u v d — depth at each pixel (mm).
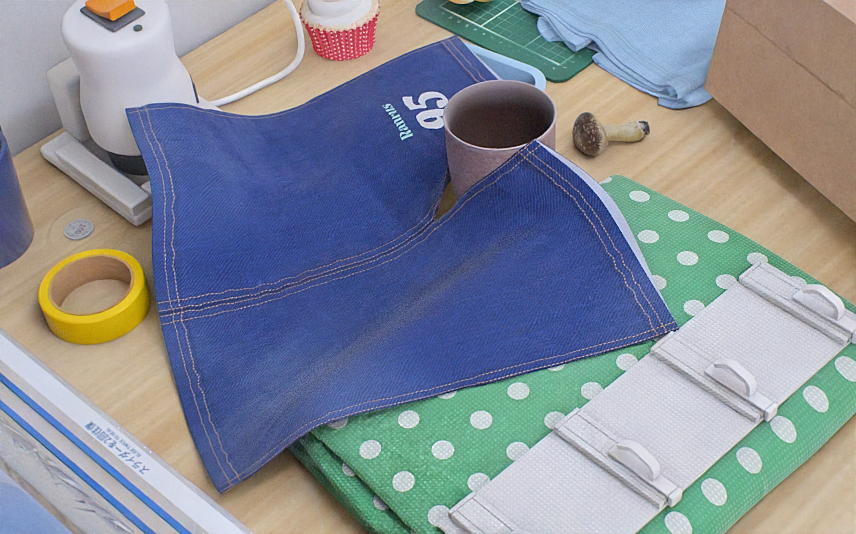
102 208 1099
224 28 1281
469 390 885
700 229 976
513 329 913
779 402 856
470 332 912
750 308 914
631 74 1168
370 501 845
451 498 827
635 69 1169
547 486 823
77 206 1103
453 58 1158
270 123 1128
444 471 841
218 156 1044
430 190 1052
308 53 1229
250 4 1290
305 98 1183
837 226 1029
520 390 882
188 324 987
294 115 1140
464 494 829
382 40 1236
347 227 1051
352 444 864
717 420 850
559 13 1220
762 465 835
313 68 1213
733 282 935
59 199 1111
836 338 886
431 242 1023
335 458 870
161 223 991
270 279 1018
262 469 904
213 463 896
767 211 1045
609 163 1097
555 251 963
